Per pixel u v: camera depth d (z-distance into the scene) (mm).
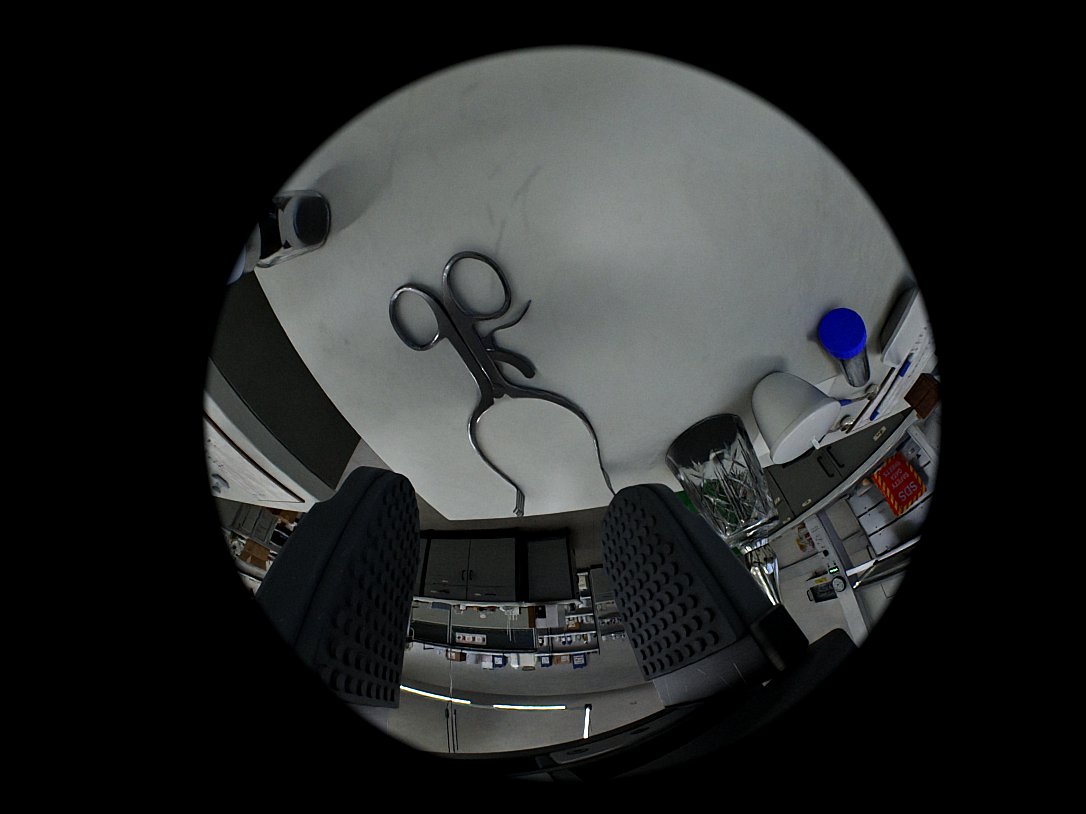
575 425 155
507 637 2166
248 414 123
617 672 3445
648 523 53
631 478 214
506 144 51
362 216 56
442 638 2083
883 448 532
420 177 53
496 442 158
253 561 879
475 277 85
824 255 78
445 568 2218
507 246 79
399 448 152
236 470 144
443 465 171
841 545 786
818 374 147
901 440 460
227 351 93
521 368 117
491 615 2369
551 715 2206
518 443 161
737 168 56
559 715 2200
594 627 4274
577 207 71
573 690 3206
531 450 168
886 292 86
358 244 63
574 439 164
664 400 148
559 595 2186
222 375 89
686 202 70
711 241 81
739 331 115
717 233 78
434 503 215
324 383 104
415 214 62
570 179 63
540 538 2662
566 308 101
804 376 146
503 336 107
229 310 87
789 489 1182
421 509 2148
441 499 210
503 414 141
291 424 185
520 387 126
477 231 73
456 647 1960
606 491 226
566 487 211
